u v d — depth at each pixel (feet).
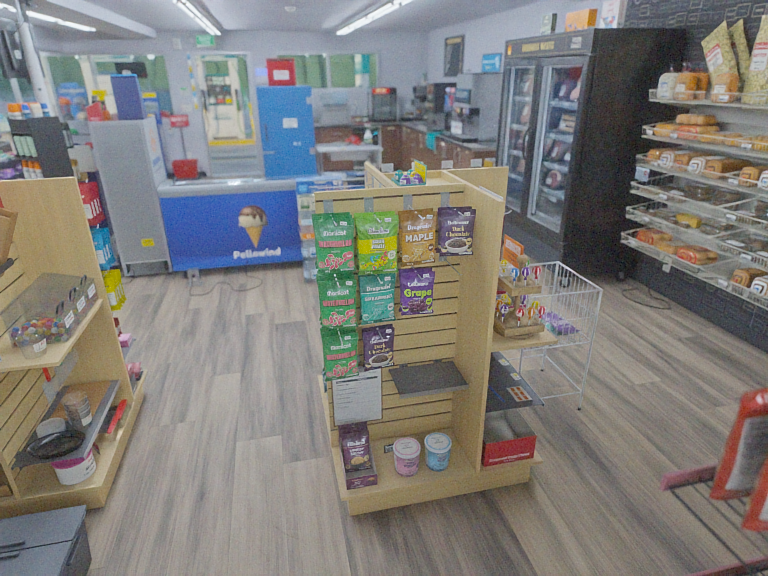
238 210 14.415
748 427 2.413
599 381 9.778
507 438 7.563
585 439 8.245
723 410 8.900
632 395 9.344
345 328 6.270
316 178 13.818
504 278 6.399
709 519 6.750
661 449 8.006
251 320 12.399
